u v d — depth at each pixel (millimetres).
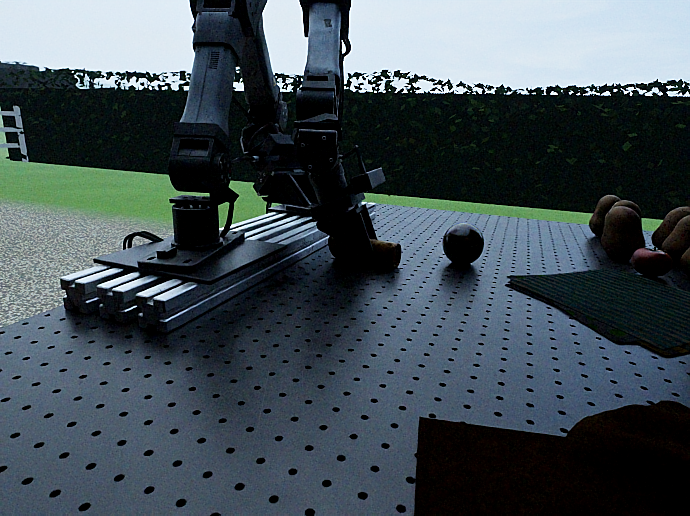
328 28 739
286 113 909
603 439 291
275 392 386
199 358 436
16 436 325
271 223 887
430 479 291
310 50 725
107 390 379
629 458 282
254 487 284
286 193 815
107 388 382
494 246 910
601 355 474
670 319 564
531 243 947
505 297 630
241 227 809
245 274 623
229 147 638
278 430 338
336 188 722
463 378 419
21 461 298
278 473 296
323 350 461
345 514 267
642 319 561
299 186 862
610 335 518
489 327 531
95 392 375
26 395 368
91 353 437
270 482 289
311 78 707
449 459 310
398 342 485
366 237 727
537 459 313
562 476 277
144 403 364
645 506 266
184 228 591
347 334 499
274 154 783
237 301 578
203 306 534
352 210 725
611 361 462
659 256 723
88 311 521
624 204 908
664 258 722
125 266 560
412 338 495
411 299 609
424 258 805
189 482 286
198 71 616
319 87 689
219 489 282
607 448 287
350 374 418
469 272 735
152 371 410
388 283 668
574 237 1024
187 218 586
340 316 545
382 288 646
